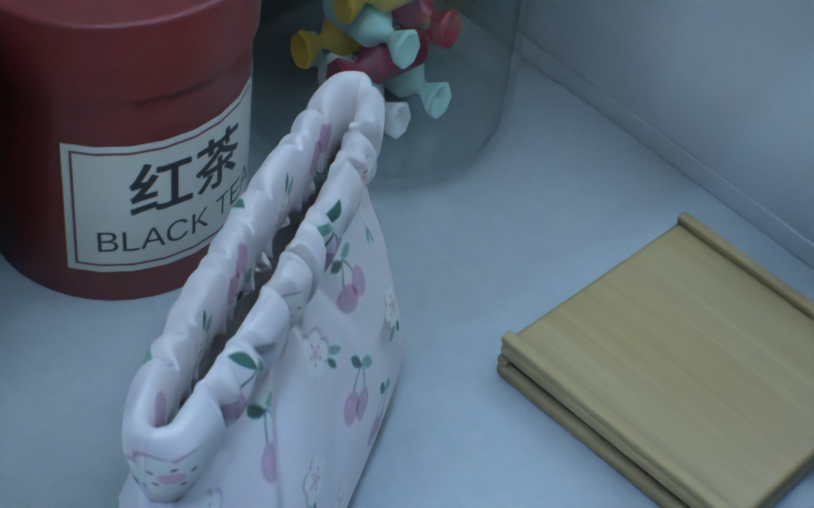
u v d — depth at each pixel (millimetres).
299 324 340
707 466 407
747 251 490
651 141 519
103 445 409
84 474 401
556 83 543
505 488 412
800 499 419
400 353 410
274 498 328
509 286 468
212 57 402
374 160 356
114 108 399
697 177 509
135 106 400
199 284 312
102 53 384
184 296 309
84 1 385
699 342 440
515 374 436
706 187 508
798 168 473
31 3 382
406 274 467
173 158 418
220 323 327
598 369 429
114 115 400
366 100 359
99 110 398
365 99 360
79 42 381
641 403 421
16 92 401
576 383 420
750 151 486
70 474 401
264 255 346
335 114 362
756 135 481
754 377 432
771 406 425
